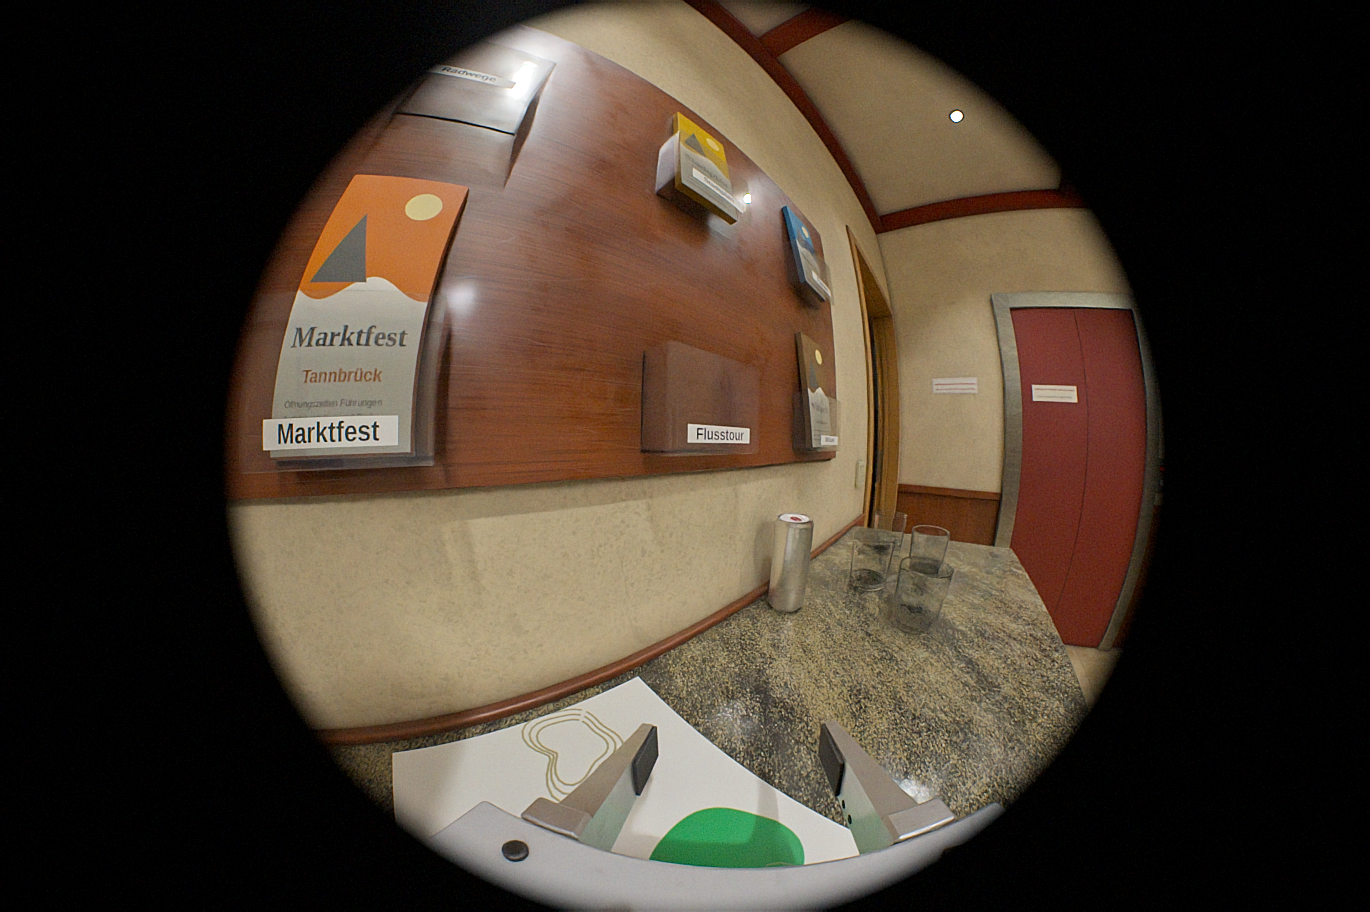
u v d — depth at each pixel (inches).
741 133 14.66
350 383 3.46
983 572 14.87
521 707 6.90
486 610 7.02
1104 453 21.50
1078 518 26.41
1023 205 23.77
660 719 7.56
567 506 9.05
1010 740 3.02
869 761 2.22
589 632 9.60
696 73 10.63
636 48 6.86
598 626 9.88
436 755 3.73
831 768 2.64
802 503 21.14
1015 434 38.74
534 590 8.21
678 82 9.75
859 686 8.36
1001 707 4.48
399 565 5.24
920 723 5.63
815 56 15.26
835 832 2.84
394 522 5.23
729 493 14.83
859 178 41.43
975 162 23.44
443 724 4.86
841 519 28.87
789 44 13.26
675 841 3.13
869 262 43.77
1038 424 34.57
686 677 9.95
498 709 6.40
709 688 9.31
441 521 6.23
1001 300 36.63
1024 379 36.20
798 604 14.58
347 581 4.00
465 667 6.24
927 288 51.56
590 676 9.14
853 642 11.28
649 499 11.38
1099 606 18.01
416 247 4.08
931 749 4.41
